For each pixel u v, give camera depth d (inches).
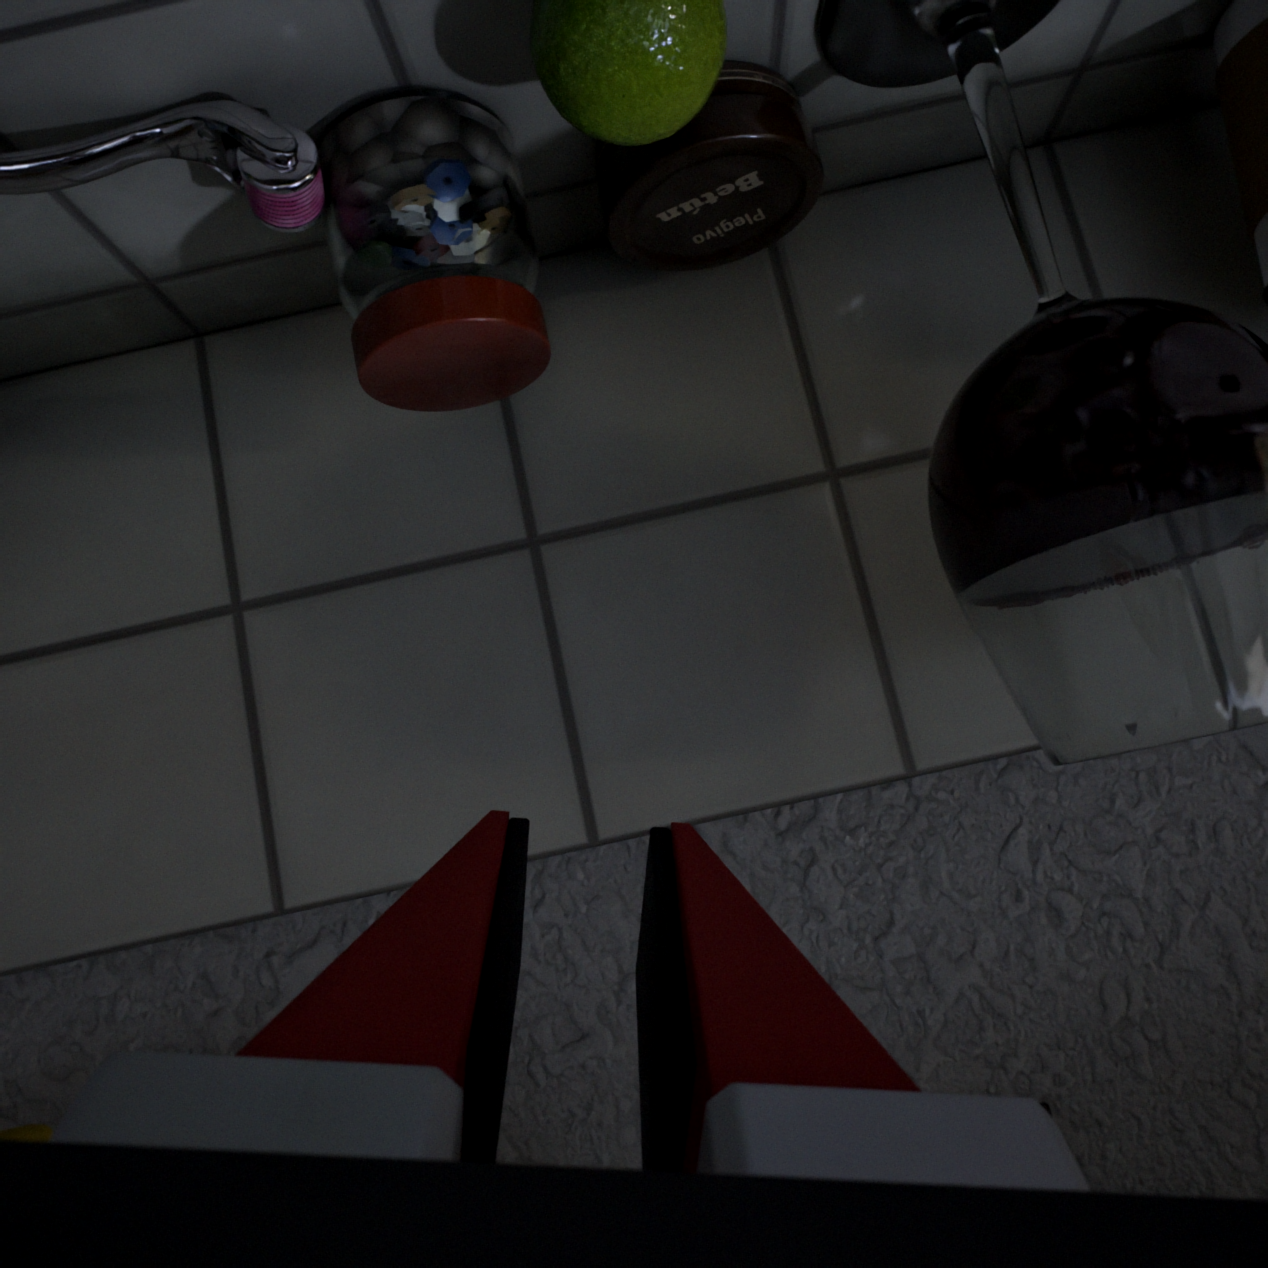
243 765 14.58
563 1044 14.09
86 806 14.59
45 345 15.34
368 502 15.21
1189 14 13.59
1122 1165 13.42
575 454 15.17
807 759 14.15
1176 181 15.44
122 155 11.38
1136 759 14.37
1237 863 14.04
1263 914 13.90
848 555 14.65
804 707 14.29
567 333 15.53
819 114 13.96
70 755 14.75
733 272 15.57
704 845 3.83
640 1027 3.75
